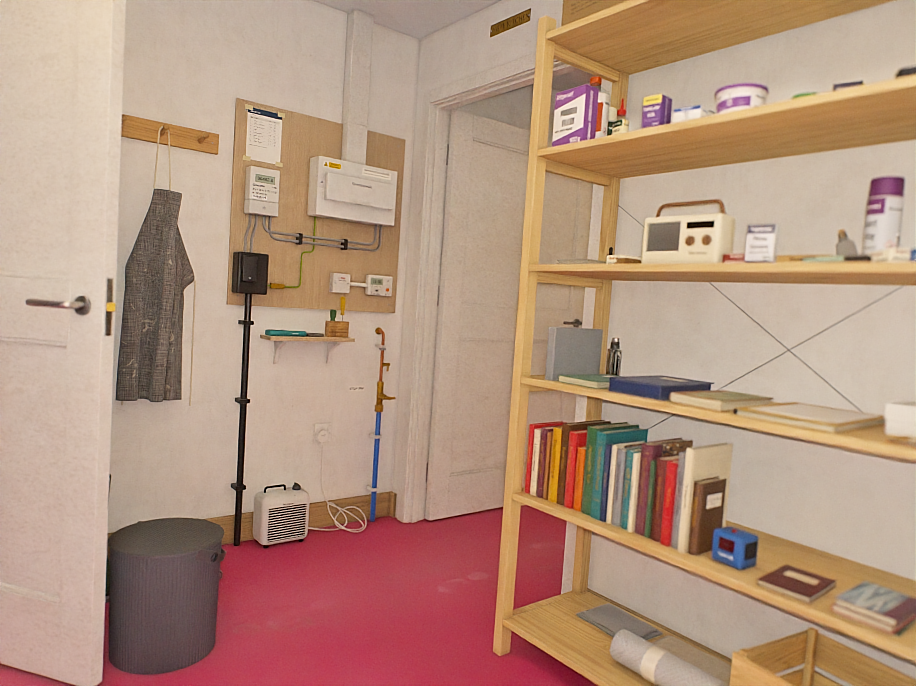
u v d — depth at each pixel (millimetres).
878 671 1530
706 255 1575
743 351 1876
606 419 2257
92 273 1670
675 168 1988
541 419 3682
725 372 1918
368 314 3142
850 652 1587
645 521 1696
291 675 1868
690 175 2017
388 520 3227
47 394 1744
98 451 1691
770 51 1827
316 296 2947
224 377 2741
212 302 2683
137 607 1809
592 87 1864
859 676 1567
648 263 1705
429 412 3236
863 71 1641
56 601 1754
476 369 3352
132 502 2562
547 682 1919
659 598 2082
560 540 3108
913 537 1543
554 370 1936
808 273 1378
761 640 1824
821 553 1657
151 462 2593
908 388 1556
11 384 1779
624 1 1773
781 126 1496
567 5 1957
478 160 3238
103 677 1800
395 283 3199
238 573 2514
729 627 1898
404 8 2846
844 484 1662
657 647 1748
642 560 2134
